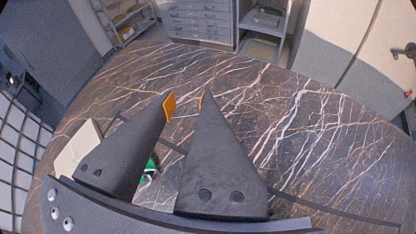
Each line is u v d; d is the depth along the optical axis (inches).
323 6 18.40
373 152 10.47
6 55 52.49
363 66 21.03
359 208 8.22
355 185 9.51
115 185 2.06
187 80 18.34
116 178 2.14
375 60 17.68
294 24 62.39
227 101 16.05
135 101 17.74
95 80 22.07
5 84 53.60
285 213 9.96
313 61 30.23
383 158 9.69
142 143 2.92
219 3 47.38
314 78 33.87
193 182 1.99
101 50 77.91
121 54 24.89
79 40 58.53
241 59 19.35
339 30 20.09
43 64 43.32
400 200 6.15
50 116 67.30
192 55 20.95
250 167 2.15
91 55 70.62
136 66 21.66
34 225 8.89
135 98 18.01
